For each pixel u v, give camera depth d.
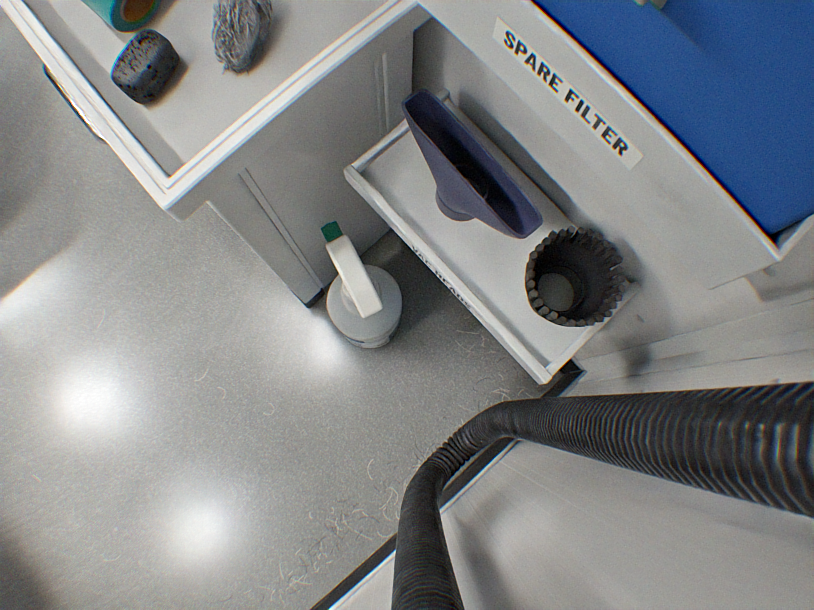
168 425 0.875
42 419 0.872
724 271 0.278
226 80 0.383
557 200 0.505
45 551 0.842
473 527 0.592
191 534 0.852
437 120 0.461
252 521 0.857
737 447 0.169
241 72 0.382
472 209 0.451
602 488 0.411
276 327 0.898
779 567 0.195
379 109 0.525
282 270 0.673
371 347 0.867
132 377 0.884
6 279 0.903
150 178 0.353
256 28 0.366
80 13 0.391
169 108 0.380
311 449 0.873
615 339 0.632
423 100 0.448
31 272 0.905
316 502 0.862
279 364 0.890
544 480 0.541
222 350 0.892
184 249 0.913
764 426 0.157
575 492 0.448
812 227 0.279
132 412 0.876
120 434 0.871
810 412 0.140
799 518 0.209
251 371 0.888
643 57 0.234
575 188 0.464
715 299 0.409
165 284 0.905
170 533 0.852
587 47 0.259
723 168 0.244
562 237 0.434
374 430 0.878
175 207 0.357
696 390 0.225
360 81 0.461
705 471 0.193
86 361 0.886
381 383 0.888
